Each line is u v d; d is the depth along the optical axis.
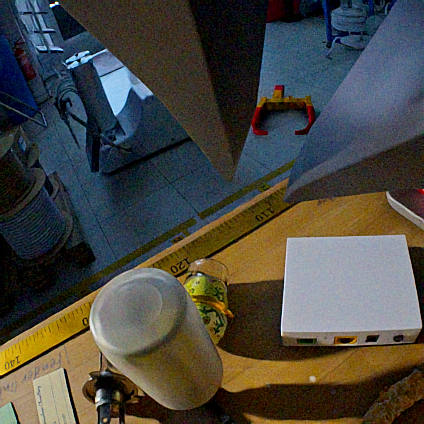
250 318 0.284
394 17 0.050
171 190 1.903
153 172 2.068
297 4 3.904
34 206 1.413
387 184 0.051
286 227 0.347
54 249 1.543
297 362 0.247
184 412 0.236
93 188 2.099
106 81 3.631
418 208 0.318
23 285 1.627
